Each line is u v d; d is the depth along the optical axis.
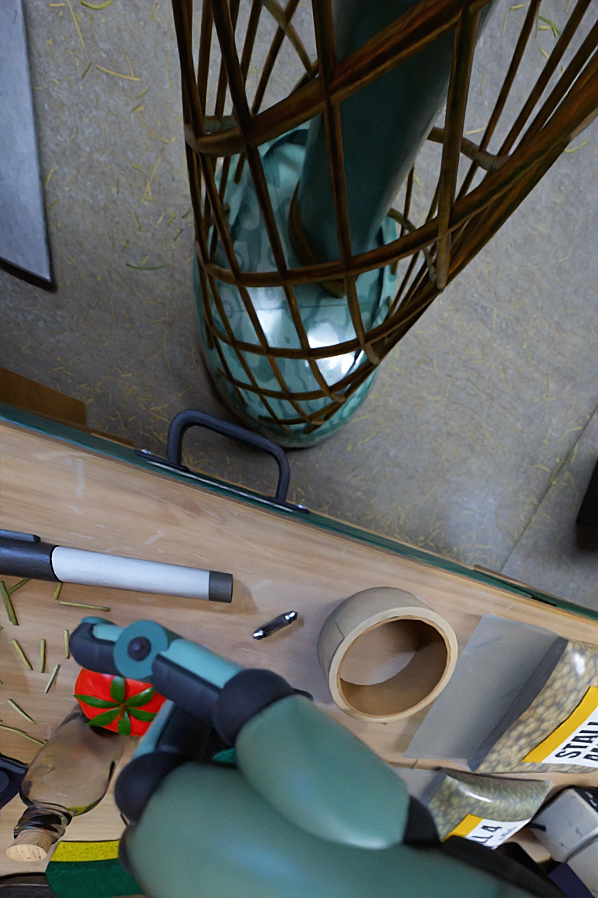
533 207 0.674
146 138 0.550
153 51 0.508
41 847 0.143
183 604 0.187
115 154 0.554
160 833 0.052
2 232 0.555
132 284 0.638
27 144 0.513
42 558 0.148
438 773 0.335
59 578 0.155
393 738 0.293
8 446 0.135
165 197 0.587
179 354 0.705
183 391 0.740
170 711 0.077
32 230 0.559
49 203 0.569
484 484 0.978
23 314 0.635
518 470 0.973
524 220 0.683
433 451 0.902
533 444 0.939
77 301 0.638
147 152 0.558
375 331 0.302
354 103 0.313
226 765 0.059
